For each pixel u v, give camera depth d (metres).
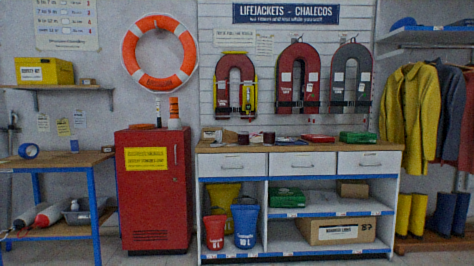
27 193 2.099
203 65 1.988
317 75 1.854
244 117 2.033
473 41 2.020
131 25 1.866
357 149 1.637
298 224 2.043
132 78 1.921
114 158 2.029
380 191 1.884
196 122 2.080
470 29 1.713
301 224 1.975
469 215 2.321
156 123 2.066
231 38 1.963
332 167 1.647
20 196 2.100
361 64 1.866
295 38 1.988
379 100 2.126
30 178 2.082
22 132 2.026
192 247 1.982
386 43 2.060
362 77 1.871
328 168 1.647
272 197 1.774
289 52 1.827
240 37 1.965
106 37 1.953
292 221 2.187
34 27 1.919
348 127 2.116
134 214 1.774
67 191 2.113
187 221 1.829
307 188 2.177
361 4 1.978
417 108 1.666
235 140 1.819
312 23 1.976
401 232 1.895
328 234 1.805
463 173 2.258
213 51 1.977
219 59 1.966
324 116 2.093
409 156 1.695
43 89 1.969
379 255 1.822
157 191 1.758
